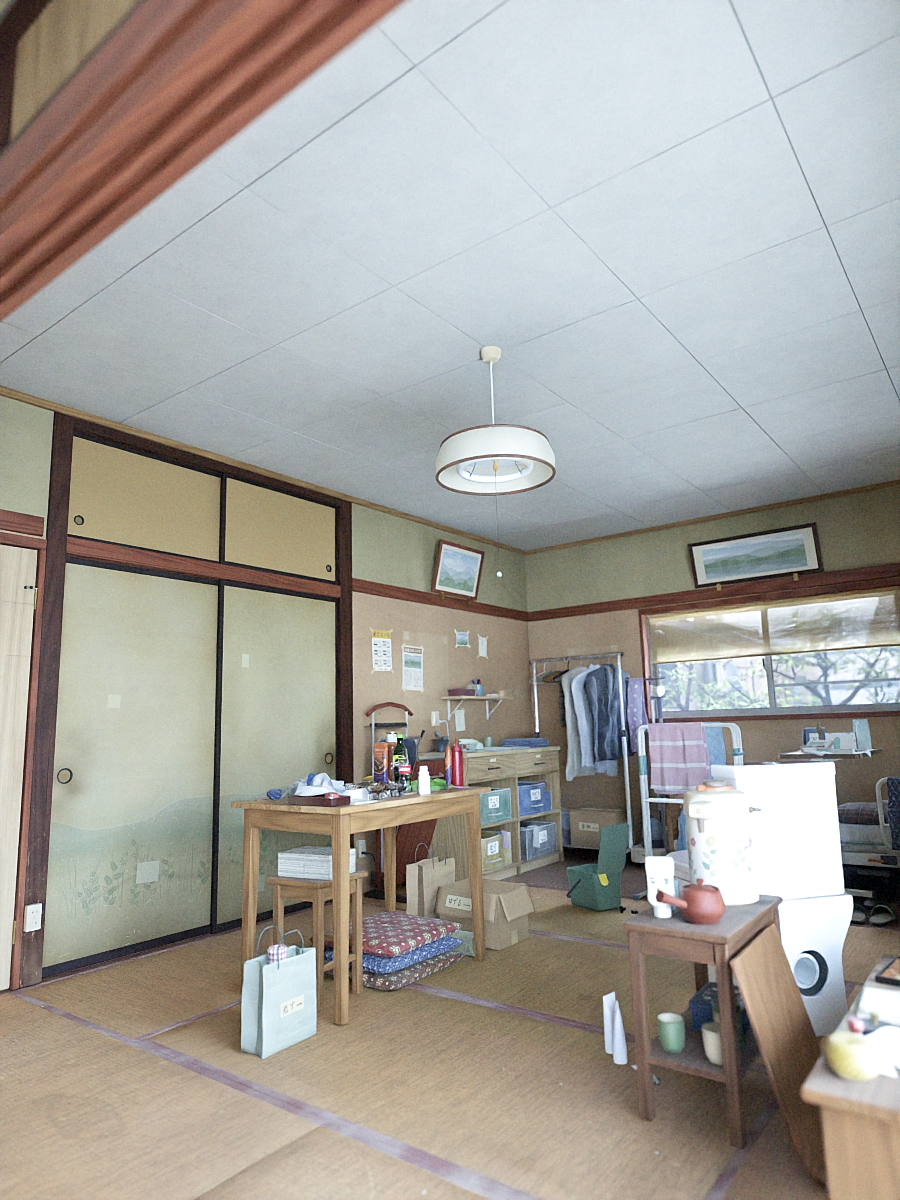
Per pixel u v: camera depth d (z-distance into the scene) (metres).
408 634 5.083
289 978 2.359
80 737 3.297
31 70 1.346
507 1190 1.570
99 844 3.305
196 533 3.900
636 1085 2.010
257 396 3.319
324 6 0.841
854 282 2.577
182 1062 2.229
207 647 3.868
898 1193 1.189
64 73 1.253
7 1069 2.219
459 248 2.332
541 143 1.921
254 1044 2.282
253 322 2.720
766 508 5.232
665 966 2.976
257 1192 1.590
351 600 4.669
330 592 4.533
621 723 5.413
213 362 3.005
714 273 2.501
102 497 3.515
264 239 2.264
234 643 3.962
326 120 1.829
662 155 1.973
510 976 2.916
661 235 2.298
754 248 2.375
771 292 2.623
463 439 2.722
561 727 6.034
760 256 2.416
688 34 1.627
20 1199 1.591
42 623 3.172
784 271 2.502
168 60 0.933
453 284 2.522
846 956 3.039
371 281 2.492
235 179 2.015
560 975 2.909
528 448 2.697
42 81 1.308
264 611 4.146
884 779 3.785
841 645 4.896
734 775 2.393
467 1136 1.784
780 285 2.582
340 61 1.669
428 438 3.858
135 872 3.419
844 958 3.014
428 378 3.195
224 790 3.803
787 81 1.755
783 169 2.036
